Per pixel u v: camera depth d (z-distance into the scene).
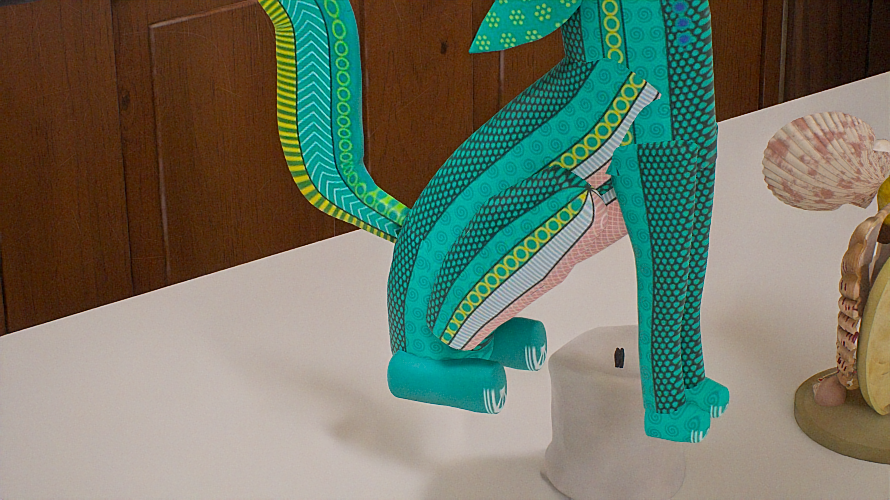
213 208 1.692
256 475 1.197
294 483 1.189
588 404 1.138
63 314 1.641
